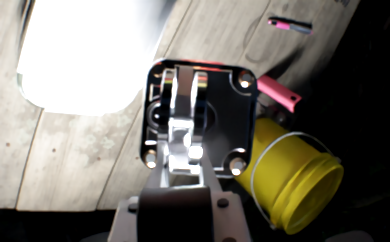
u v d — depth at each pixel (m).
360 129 2.985
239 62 0.596
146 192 0.145
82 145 0.486
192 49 0.517
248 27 0.562
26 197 0.467
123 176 0.571
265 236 3.373
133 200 0.170
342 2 0.693
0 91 0.366
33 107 0.406
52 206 0.508
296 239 3.697
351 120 3.056
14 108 0.389
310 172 0.575
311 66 0.744
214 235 0.141
